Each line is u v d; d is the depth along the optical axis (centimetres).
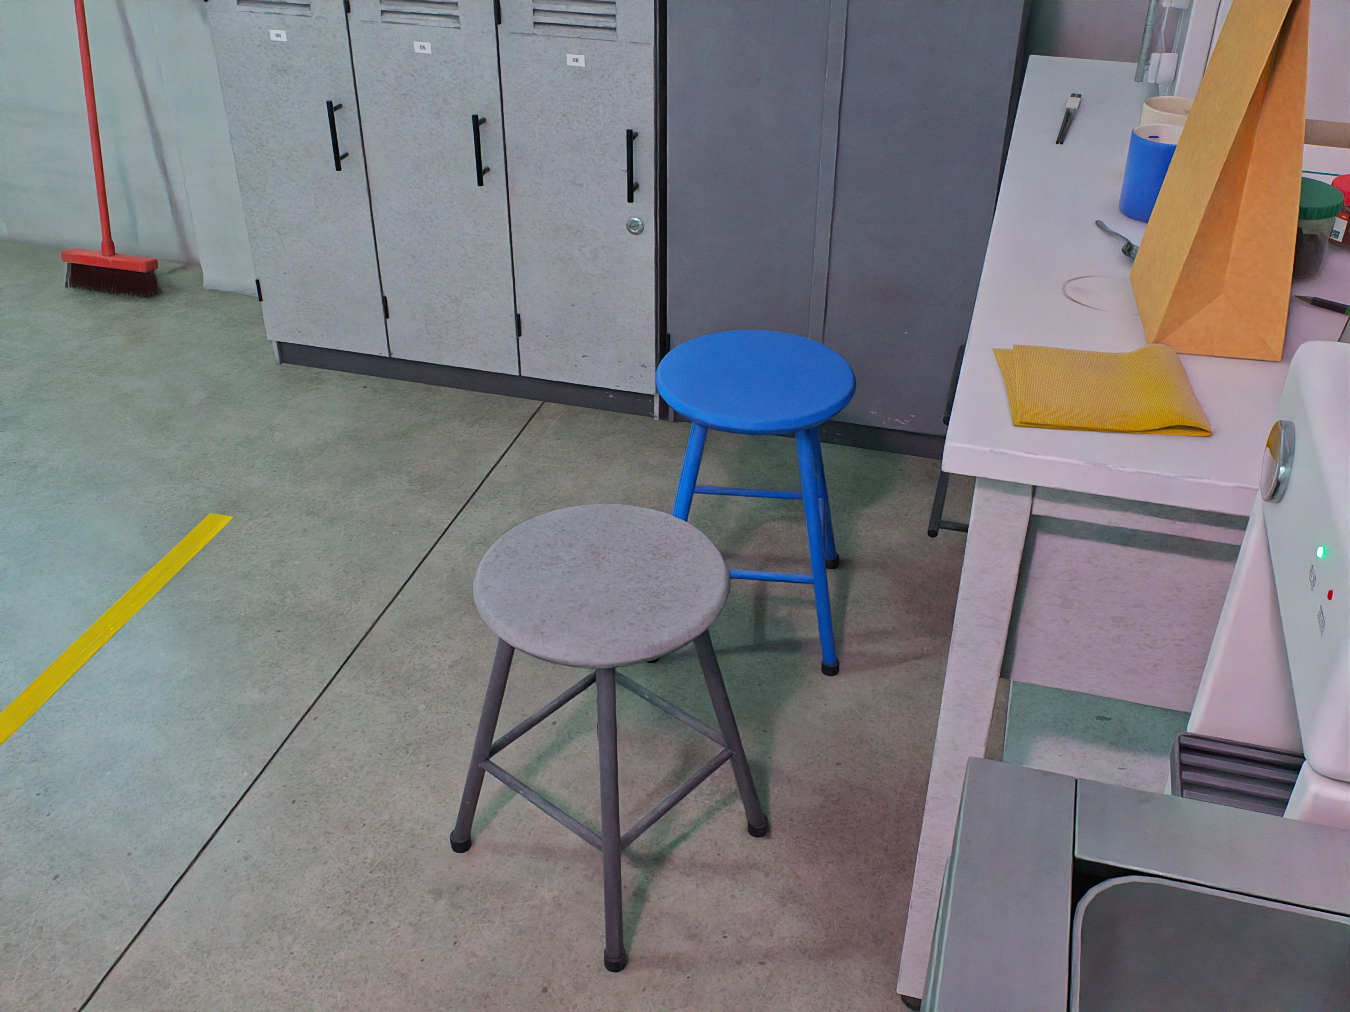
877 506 245.5
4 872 171.0
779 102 227.6
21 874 170.7
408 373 284.4
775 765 188.5
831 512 243.6
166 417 271.7
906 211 231.7
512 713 197.2
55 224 343.5
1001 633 121.7
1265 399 115.9
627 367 264.9
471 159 249.8
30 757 188.7
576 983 157.5
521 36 234.1
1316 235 148.6
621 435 266.8
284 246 272.3
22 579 224.5
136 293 320.3
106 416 271.9
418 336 275.1
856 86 222.5
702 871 172.1
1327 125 160.6
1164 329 122.5
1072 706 171.6
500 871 171.8
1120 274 138.9
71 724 194.5
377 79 246.3
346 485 250.3
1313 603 71.3
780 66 224.2
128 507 243.4
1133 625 123.3
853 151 228.6
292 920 165.0
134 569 227.1
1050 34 251.9
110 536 235.4
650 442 264.6
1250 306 121.0
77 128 325.4
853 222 235.5
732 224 242.1
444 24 236.8
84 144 327.4
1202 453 108.1
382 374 286.5
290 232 270.0
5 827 177.5
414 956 160.6
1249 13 115.8
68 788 183.6
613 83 234.0
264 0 244.0
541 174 247.4
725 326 253.8
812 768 188.0
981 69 215.4
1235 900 63.5
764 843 176.2
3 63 321.2
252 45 249.7
